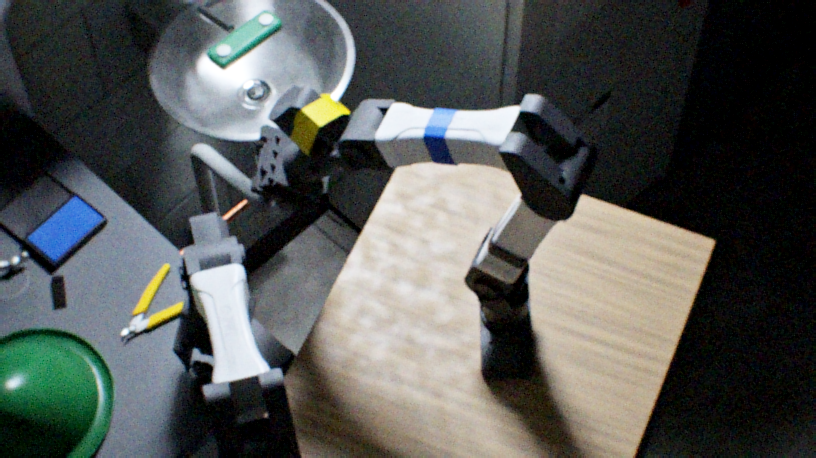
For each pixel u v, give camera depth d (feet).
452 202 6.953
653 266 6.755
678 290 6.683
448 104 8.219
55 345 6.574
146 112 8.093
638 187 10.287
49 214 6.927
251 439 5.290
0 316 6.673
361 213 10.157
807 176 10.727
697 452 9.495
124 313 6.685
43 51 7.089
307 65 7.390
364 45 8.504
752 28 9.946
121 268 6.820
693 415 9.645
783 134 10.943
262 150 6.215
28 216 6.971
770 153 10.843
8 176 7.115
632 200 10.604
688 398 9.716
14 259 6.755
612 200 10.014
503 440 6.269
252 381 5.283
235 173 8.346
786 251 10.361
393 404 6.365
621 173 9.799
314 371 6.454
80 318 6.669
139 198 8.580
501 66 7.542
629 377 6.436
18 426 6.008
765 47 10.462
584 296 6.666
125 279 6.786
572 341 6.537
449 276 6.726
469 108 8.072
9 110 7.094
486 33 7.433
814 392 9.733
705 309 10.097
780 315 10.068
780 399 9.706
